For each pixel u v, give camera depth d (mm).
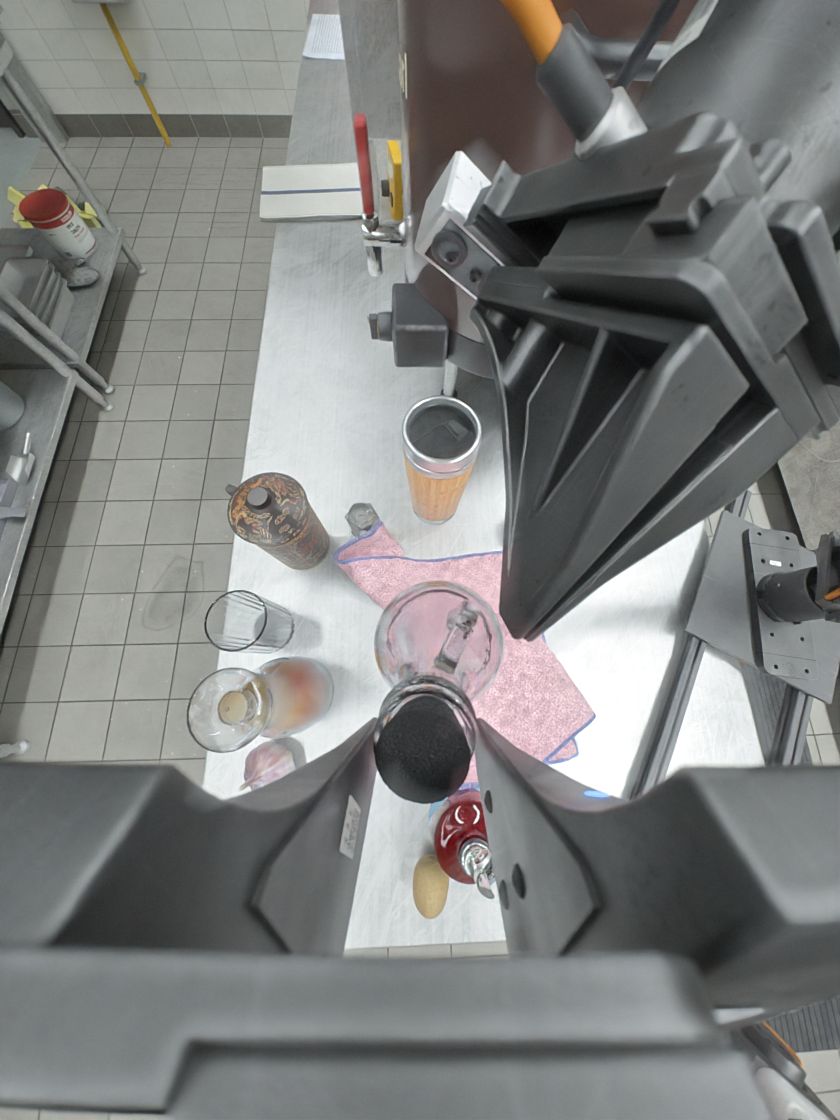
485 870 289
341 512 511
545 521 101
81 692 1262
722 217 51
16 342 1449
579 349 102
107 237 1627
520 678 442
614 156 68
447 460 341
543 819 61
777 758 430
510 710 427
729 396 67
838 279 58
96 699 1258
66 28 1730
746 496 515
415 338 415
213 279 1816
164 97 1971
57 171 2017
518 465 113
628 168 64
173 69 1876
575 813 51
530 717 428
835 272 57
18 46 1774
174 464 1520
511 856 83
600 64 189
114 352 1673
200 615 1349
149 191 1988
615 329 72
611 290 71
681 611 486
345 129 757
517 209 96
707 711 451
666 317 67
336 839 78
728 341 61
